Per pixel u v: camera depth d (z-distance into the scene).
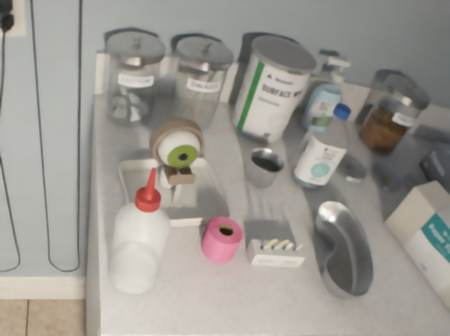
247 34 0.721
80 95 0.811
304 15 0.665
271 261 0.650
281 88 0.677
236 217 0.708
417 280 0.667
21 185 1.135
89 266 1.198
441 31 0.629
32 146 1.011
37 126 0.954
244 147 0.793
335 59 0.677
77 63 0.802
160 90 0.843
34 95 0.874
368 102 0.811
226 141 0.798
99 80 0.823
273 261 0.651
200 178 0.741
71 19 0.711
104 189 0.726
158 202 0.489
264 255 0.637
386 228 0.718
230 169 0.761
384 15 0.631
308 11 0.656
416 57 0.698
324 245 0.690
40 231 1.319
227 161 0.771
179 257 0.666
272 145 0.802
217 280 0.649
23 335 1.606
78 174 1.019
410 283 0.663
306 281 0.654
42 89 0.860
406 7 0.604
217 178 0.748
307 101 0.835
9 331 1.612
